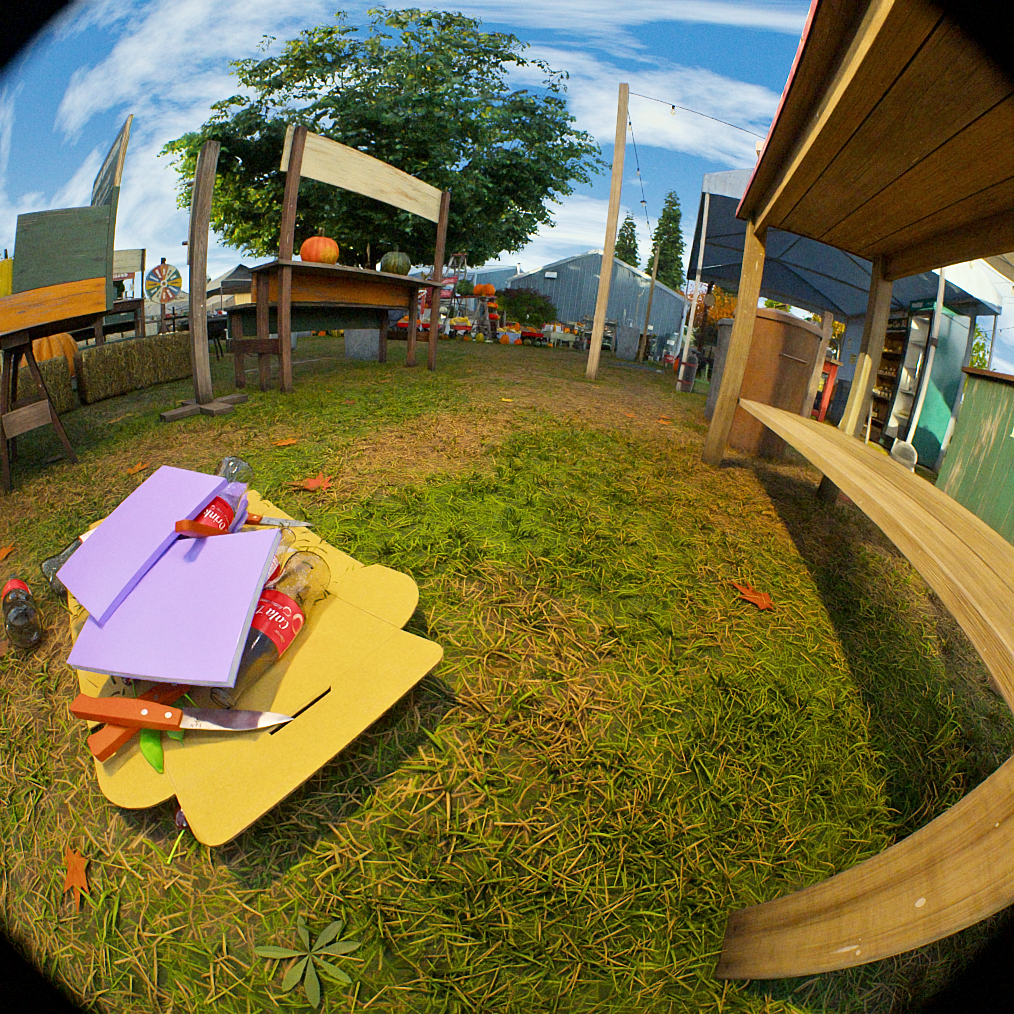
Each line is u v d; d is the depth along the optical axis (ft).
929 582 0.529
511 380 7.575
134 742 0.590
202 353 3.661
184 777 0.550
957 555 0.545
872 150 0.842
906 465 5.131
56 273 1.283
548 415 4.848
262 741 0.709
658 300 49.161
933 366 7.120
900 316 10.425
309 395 4.747
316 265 4.419
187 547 1.014
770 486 3.260
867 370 2.526
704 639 1.340
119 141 1.176
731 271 18.991
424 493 2.333
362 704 0.847
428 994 0.302
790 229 2.532
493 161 22.161
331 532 1.831
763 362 3.886
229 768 0.610
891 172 0.904
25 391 2.916
